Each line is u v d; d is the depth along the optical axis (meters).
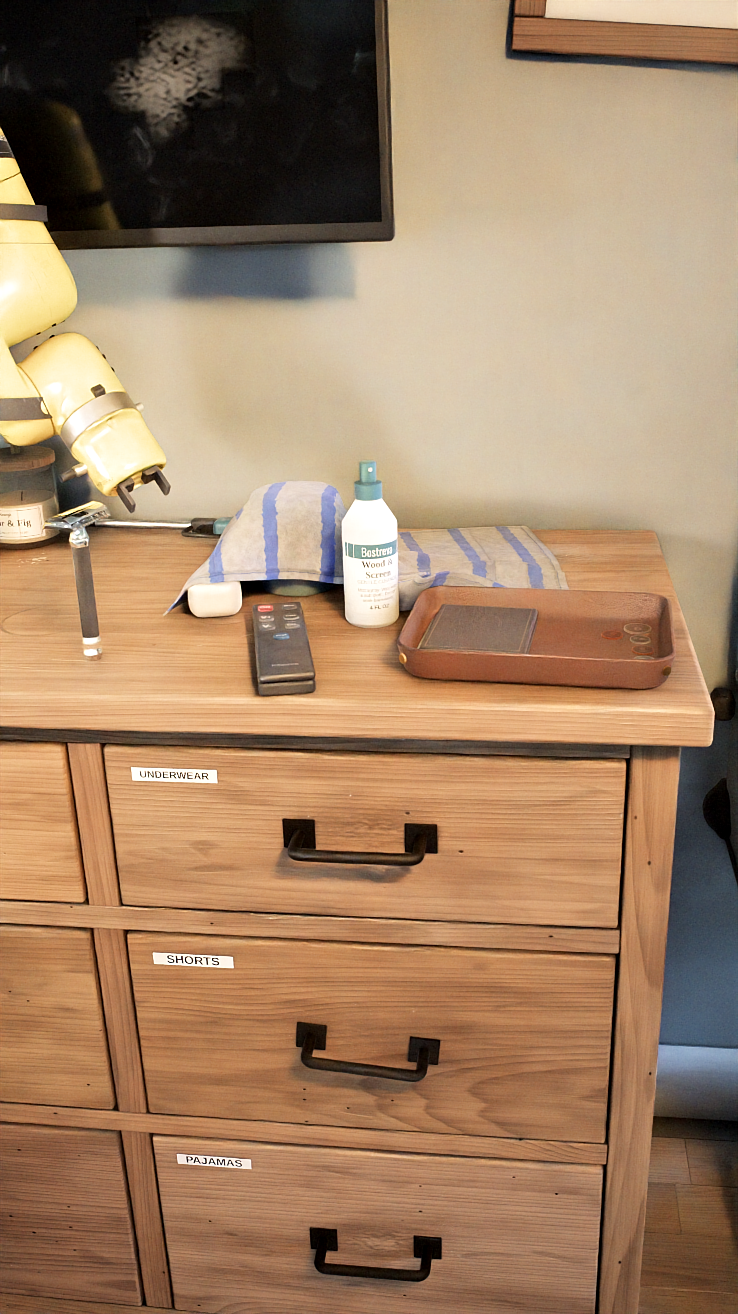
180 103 1.133
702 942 1.598
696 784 1.516
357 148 1.132
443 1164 1.154
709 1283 1.433
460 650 0.994
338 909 1.062
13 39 1.126
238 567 1.137
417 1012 1.092
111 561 1.321
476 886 1.036
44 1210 1.244
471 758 0.994
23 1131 1.206
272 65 1.110
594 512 1.405
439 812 1.014
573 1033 1.080
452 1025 1.093
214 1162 1.188
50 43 1.124
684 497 1.386
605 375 1.347
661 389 1.345
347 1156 1.165
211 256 1.352
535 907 1.036
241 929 1.086
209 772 1.026
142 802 1.046
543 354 1.347
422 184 1.297
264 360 1.388
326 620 1.128
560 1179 1.143
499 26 1.232
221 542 1.151
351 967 1.083
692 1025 1.648
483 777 0.997
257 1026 1.120
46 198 1.186
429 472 1.412
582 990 1.062
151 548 1.363
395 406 1.389
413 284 1.337
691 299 1.306
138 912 1.093
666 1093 1.676
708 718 0.925
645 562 1.264
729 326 1.311
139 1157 1.205
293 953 1.085
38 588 1.241
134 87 1.132
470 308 1.338
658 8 1.193
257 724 0.974
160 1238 1.243
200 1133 1.182
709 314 1.309
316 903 1.062
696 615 1.435
